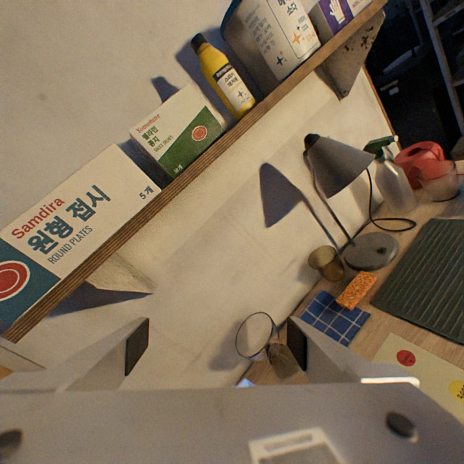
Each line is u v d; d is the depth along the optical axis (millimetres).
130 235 287
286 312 656
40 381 71
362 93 674
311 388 65
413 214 630
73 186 240
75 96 405
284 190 604
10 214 388
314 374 113
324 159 445
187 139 334
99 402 58
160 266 499
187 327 540
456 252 476
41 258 236
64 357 445
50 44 383
